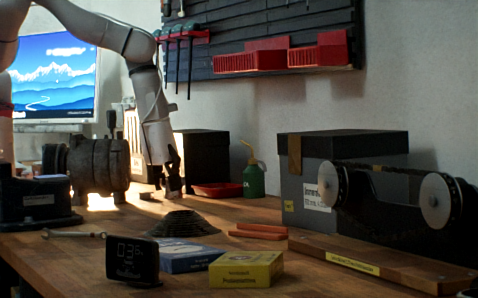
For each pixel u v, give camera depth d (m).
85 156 2.393
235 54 2.388
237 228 1.835
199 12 2.866
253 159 2.416
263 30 2.445
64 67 3.781
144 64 2.481
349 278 1.373
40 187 2.042
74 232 1.855
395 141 1.797
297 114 2.366
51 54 3.837
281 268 1.419
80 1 4.173
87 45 3.700
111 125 3.558
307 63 2.060
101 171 2.385
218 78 2.777
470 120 1.717
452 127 1.769
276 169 2.495
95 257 1.644
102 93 4.096
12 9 2.315
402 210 1.456
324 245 1.546
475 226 1.289
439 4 1.785
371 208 1.541
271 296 1.279
